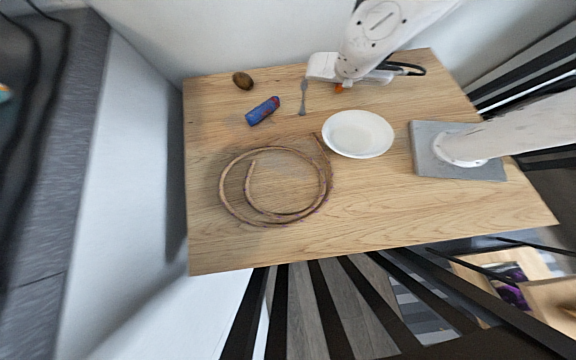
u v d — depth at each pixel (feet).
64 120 0.672
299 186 1.072
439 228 0.968
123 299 0.732
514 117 0.718
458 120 1.194
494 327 0.574
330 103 1.274
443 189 1.040
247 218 1.018
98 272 0.666
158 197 1.059
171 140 1.324
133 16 0.979
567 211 3.188
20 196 0.539
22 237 0.509
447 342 0.563
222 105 1.297
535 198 1.006
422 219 0.987
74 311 0.575
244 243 0.973
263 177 1.099
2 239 0.495
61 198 0.609
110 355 0.643
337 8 1.090
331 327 0.696
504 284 2.423
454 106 1.233
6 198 0.551
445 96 1.264
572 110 0.568
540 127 0.647
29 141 0.596
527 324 0.540
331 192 1.021
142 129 1.059
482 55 1.740
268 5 1.018
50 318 0.520
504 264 2.517
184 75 1.463
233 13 1.035
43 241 0.543
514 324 0.546
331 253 0.943
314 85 1.334
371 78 0.987
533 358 0.470
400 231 0.969
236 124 1.237
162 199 1.088
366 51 0.579
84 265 0.629
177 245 1.125
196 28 1.092
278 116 1.249
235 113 1.269
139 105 1.080
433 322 2.692
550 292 1.684
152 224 0.968
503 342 0.525
